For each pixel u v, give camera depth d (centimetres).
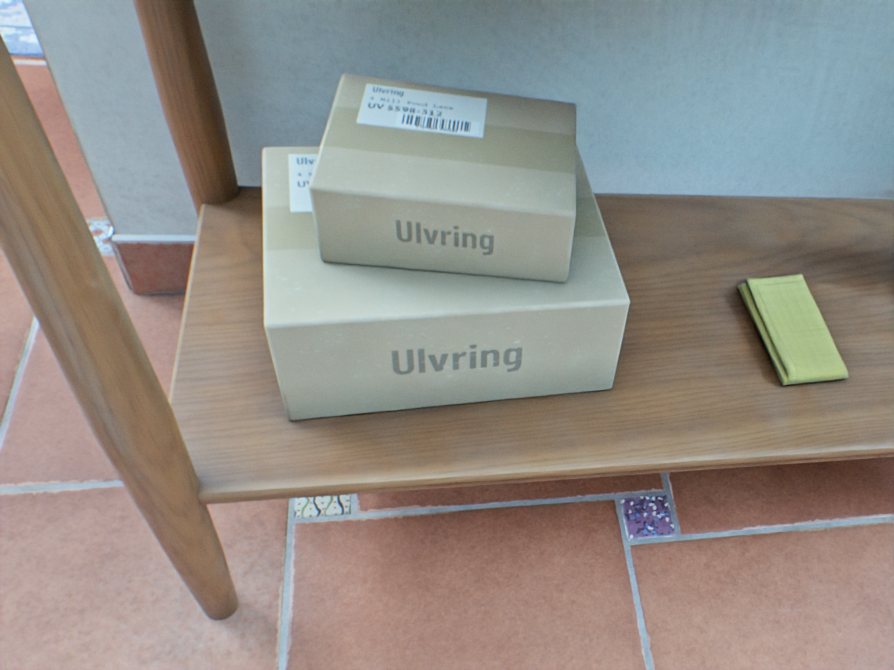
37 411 85.9
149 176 86.2
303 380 65.4
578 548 87.8
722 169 100.0
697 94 91.5
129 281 95.1
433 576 83.0
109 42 75.5
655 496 93.3
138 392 52.9
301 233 66.2
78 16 73.3
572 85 87.7
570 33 83.3
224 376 70.1
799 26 87.7
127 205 88.2
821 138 99.4
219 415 67.8
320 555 82.2
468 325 65.5
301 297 62.3
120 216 89.0
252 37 77.6
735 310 85.8
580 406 74.9
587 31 83.5
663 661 82.1
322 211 61.0
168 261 93.8
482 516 88.0
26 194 41.0
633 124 92.8
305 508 84.9
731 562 90.1
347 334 62.9
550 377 73.0
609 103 90.2
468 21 80.4
